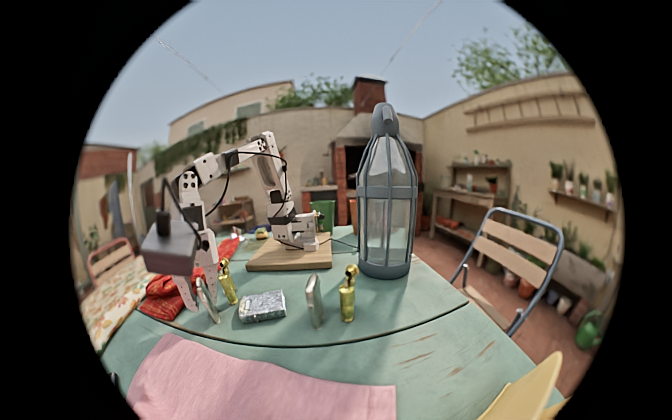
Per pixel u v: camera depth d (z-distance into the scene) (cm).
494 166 122.7
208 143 201.1
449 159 220.2
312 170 263.2
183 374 5.1
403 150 20.6
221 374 7.6
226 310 16.8
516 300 77.1
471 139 160.8
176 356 6.5
